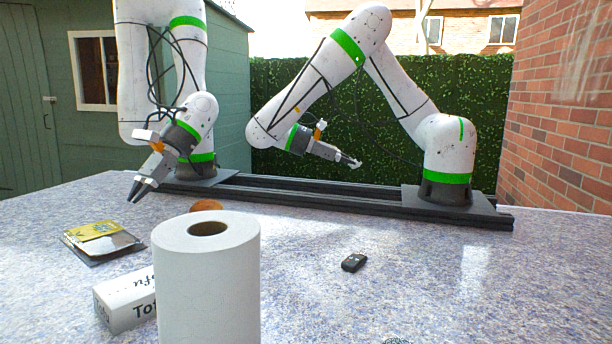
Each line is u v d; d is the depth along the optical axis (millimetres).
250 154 4774
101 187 1302
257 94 4907
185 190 1220
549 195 1962
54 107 3291
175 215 1030
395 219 1020
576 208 1693
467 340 536
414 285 682
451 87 4234
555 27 2082
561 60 1961
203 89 1139
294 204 1107
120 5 1125
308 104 1011
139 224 961
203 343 334
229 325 339
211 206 999
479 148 4245
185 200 1165
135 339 528
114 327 531
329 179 4860
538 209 1133
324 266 746
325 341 529
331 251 814
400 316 589
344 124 4633
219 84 3815
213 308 328
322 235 900
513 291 667
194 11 1170
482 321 580
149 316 571
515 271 740
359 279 699
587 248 862
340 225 967
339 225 967
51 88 3255
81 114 3220
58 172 3438
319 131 1155
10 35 3249
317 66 962
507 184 2665
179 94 1103
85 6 2984
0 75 3378
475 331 556
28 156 3502
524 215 1069
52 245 832
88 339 529
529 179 2252
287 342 525
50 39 3150
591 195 1591
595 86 1640
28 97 3350
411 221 1007
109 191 1255
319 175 4878
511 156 2620
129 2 1127
